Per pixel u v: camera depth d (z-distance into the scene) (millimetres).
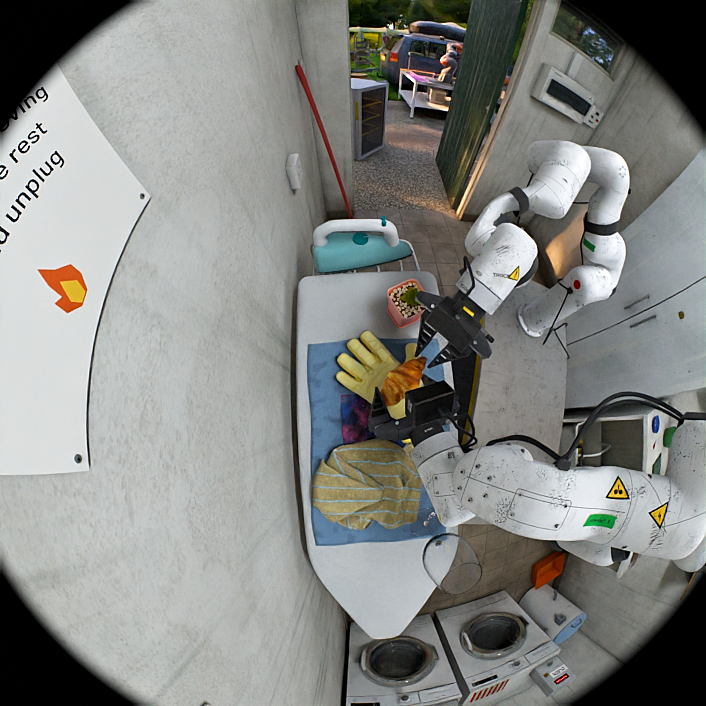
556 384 579
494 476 175
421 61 1885
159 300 156
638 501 67
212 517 186
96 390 88
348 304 575
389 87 2924
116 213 88
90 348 83
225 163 228
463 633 598
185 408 186
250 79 205
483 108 811
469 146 1163
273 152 407
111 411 99
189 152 150
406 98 2246
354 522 426
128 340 121
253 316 371
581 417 951
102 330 96
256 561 243
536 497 134
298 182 573
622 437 764
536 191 244
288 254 595
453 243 1655
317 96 728
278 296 510
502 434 552
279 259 516
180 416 177
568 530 105
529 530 128
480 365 609
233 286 299
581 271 355
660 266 336
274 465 404
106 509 70
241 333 325
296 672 157
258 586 218
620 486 92
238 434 288
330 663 352
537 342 615
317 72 580
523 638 366
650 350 458
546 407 563
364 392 488
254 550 249
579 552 160
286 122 465
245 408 320
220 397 255
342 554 423
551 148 204
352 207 1624
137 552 77
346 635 824
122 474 95
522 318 626
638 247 437
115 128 52
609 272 333
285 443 489
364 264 603
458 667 351
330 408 513
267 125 340
